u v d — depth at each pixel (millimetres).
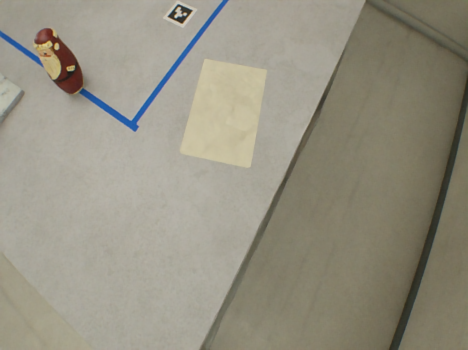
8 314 1331
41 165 690
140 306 576
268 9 874
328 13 870
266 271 1418
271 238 1475
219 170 683
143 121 732
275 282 1399
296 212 1524
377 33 1987
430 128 1707
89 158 696
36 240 623
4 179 677
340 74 1849
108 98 759
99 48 824
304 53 810
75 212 647
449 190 1451
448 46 1930
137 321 566
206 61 798
